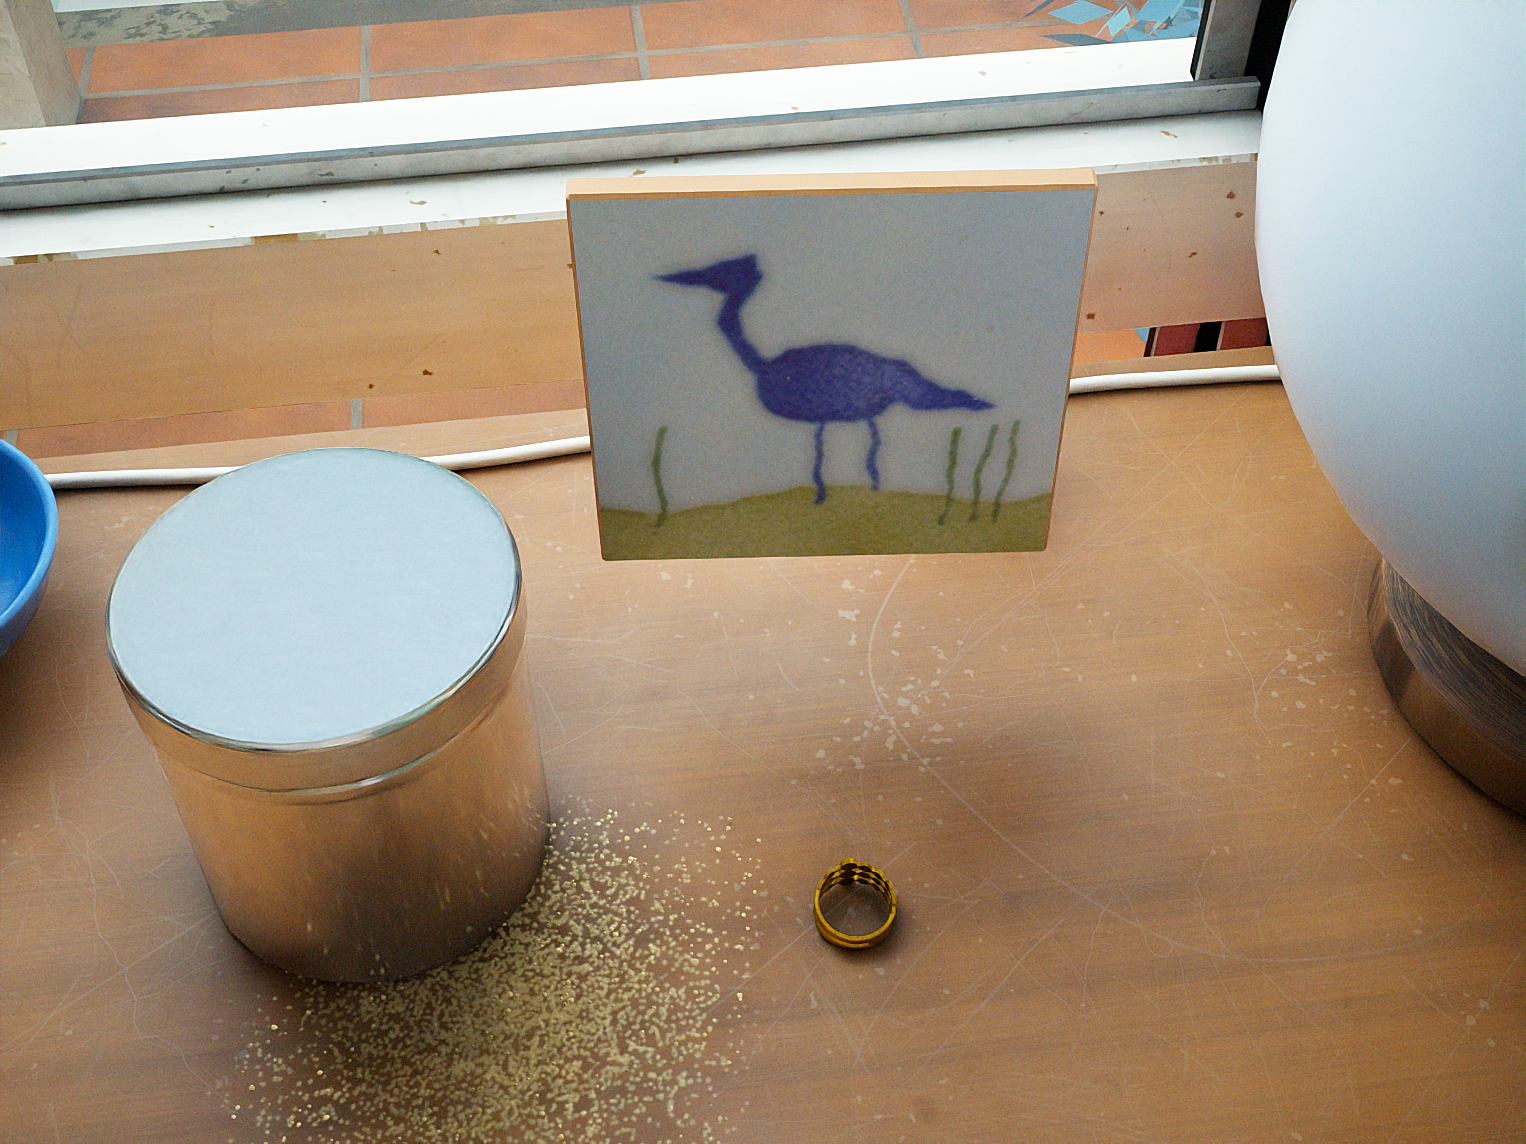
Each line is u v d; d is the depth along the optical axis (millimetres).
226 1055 466
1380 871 499
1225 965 480
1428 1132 449
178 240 637
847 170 660
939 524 510
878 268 447
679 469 493
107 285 642
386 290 658
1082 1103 455
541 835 493
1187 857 502
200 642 424
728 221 437
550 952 484
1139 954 483
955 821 511
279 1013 473
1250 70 685
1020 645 553
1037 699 539
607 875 500
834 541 514
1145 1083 459
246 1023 471
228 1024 471
